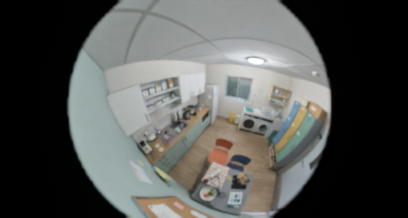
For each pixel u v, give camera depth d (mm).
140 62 848
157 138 1345
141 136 1131
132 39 225
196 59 1612
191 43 591
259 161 1280
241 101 2672
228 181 685
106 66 318
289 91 1277
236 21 191
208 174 843
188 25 272
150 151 1014
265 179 734
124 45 235
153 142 1234
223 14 159
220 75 2742
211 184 681
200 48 775
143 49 461
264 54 555
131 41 239
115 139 291
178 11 138
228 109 3183
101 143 108
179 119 1986
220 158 1324
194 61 1934
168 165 1204
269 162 1108
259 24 141
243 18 149
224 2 79
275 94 1637
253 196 480
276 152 995
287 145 703
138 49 415
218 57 1328
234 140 2189
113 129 341
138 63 825
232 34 352
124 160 235
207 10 143
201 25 279
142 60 813
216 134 2528
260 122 2003
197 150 1970
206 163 1575
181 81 1442
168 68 1400
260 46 401
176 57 1188
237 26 236
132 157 399
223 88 2915
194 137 2018
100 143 100
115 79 569
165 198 199
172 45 578
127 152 371
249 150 1717
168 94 1592
